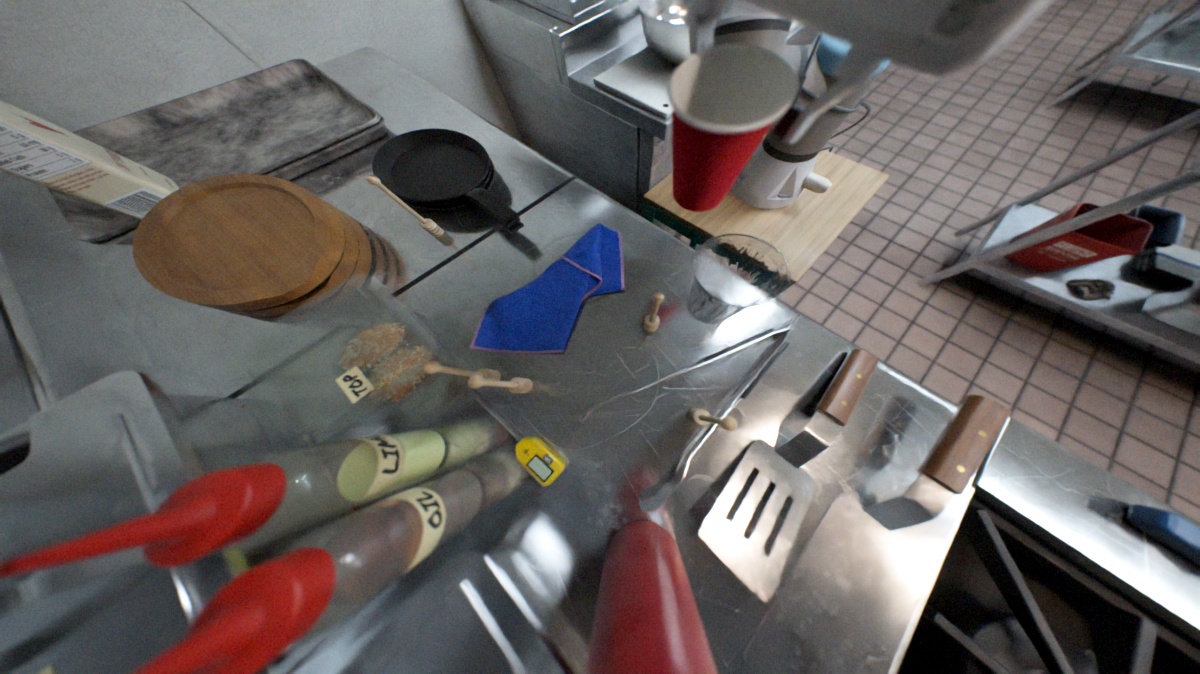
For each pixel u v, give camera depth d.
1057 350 1.211
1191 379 1.153
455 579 0.199
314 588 0.140
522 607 0.194
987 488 0.272
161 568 0.178
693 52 0.178
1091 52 2.064
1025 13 0.098
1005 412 0.251
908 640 0.237
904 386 0.308
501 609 0.192
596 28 0.621
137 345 0.353
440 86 0.780
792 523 0.251
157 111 0.502
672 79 0.165
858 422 0.294
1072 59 2.041
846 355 0.323
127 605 0.172
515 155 0.485
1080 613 0.300
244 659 0.126
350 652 0.235
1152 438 1.072
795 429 0.292
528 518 0.267
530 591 0.227
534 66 0.697
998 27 0.102
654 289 0.367
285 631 0.129
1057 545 0.268
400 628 0.190
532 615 0.194
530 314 0.347
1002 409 0.252
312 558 0.147
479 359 0.333
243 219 0.363
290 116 0.524
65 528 0.188
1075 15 2.263
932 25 0.110
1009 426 0.293
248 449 0.252
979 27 0.104
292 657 0.188
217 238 0.350
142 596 0.173
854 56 0.132
